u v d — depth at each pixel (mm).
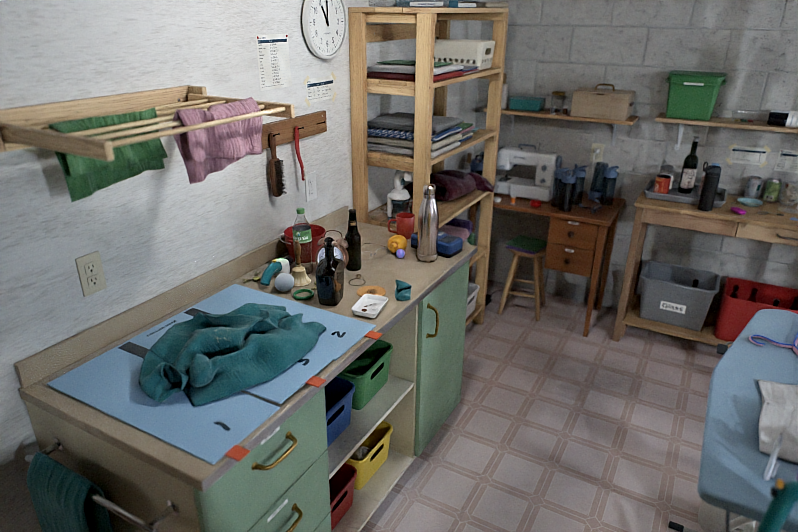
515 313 3761
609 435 2693
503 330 3561
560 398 2944
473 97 3741
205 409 1415
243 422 1372
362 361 2286
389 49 2734
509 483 2416
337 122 2489
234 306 1896
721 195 3215
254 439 1336
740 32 2991
